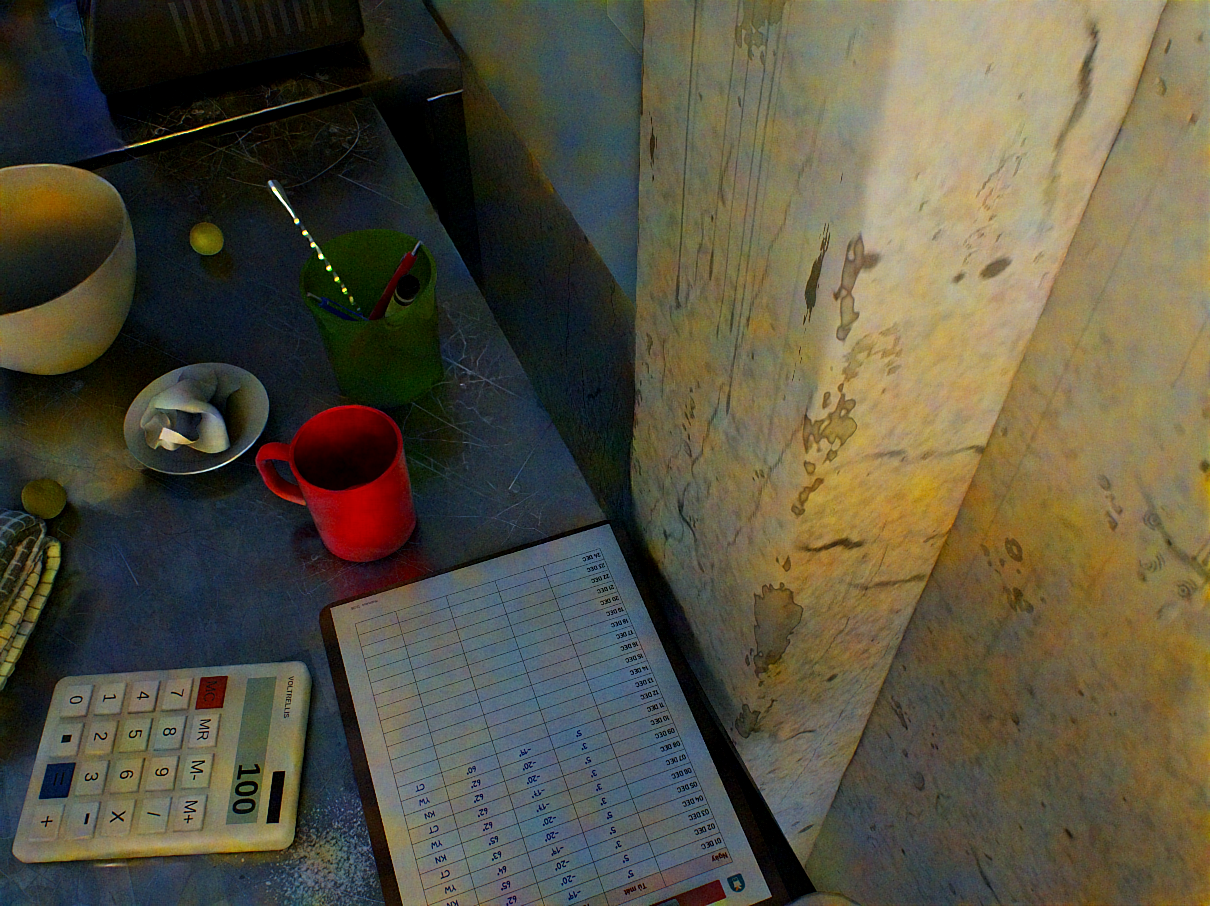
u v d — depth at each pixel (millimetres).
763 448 577
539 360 1487
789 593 633
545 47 1033
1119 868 628
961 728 745
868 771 920
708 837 708
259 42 1210
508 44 1132
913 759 831
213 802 731
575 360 1322
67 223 996
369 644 790
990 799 741
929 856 865
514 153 1261
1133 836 605
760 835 710
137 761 747
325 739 774
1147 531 512
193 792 735
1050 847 691
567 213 1156
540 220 1257
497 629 797
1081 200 465
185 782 737
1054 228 472
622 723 754
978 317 498
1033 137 420
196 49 1190
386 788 728
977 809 764
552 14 986
